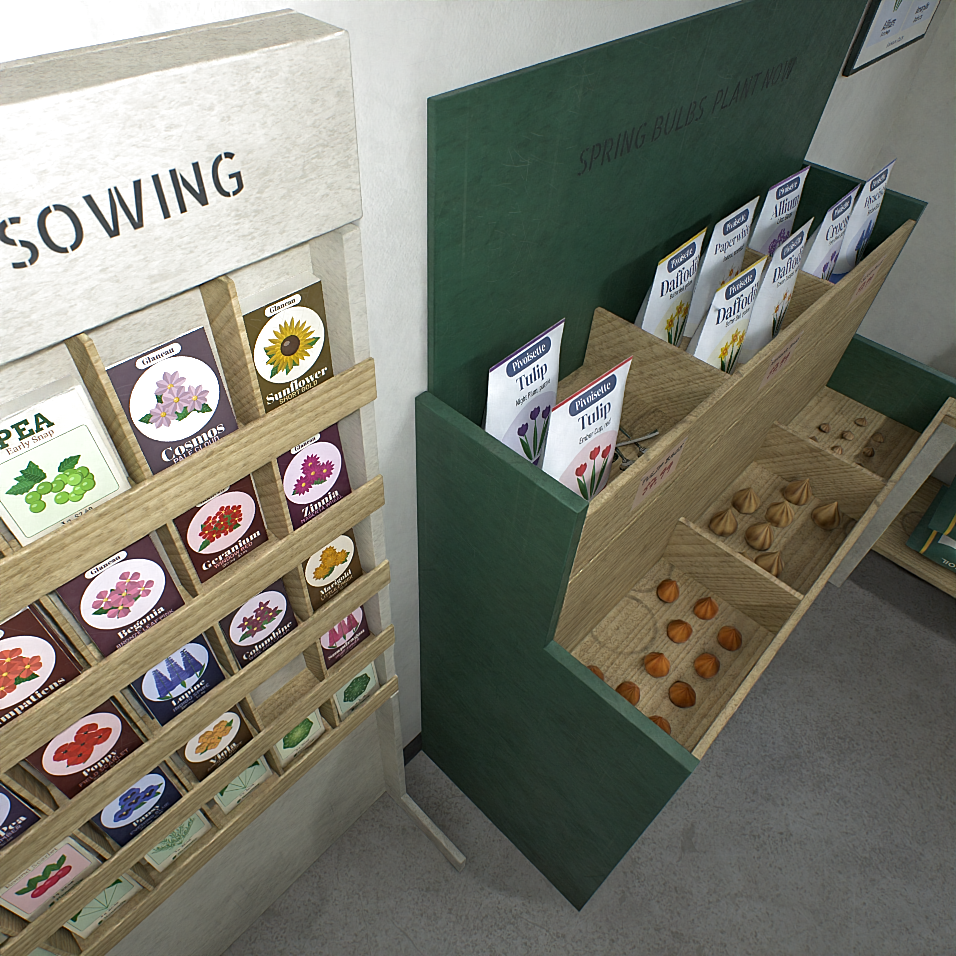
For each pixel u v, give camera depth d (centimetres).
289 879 145.7
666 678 108.0
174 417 55.4
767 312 108.4
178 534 58.7
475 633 108.8
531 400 86.1
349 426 71.5
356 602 88.1
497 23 62.6
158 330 52.4
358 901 147.0
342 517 75.0
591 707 94.1
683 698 102.7
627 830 107.1
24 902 74.3
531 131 71.6
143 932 107.4
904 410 150.8
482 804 156.8
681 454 92.9
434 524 98.7
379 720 130.3
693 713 104.3
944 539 185.4
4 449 46.2
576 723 100.0
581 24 70.9
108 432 53.6
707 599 113.5
